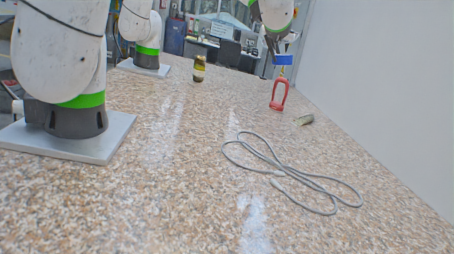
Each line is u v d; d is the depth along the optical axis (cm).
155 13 126.7
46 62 37.0
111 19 456.3
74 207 43.3
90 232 39.8
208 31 515.9
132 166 57.7
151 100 97.3
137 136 70.3
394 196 78.1
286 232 51.5
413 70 91.4
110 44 461.0
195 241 43.6
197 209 50.8
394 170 93.6
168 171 59.7
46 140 54.9
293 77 203.4
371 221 62.7
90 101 58.6
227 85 150.2
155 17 123.9
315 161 86.3
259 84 177.1
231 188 60.2
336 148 103.0
